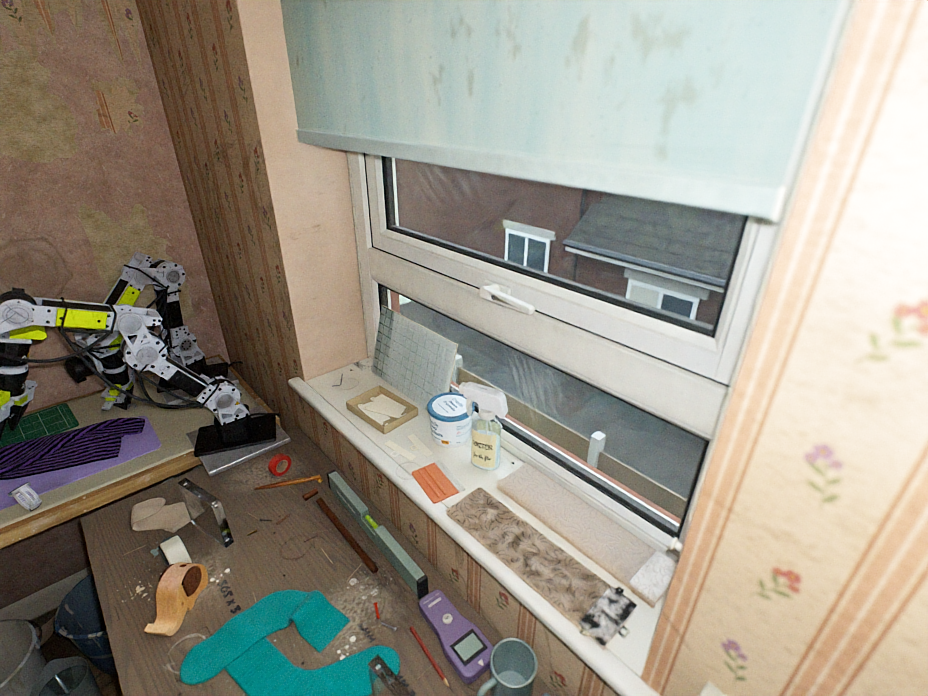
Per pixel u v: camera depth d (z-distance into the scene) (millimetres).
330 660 848
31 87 1270
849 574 399
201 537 1080
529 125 588
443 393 1087
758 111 410
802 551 423
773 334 385
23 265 1386
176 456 1320
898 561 369
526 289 875
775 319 380
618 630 690
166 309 1471
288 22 927
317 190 1128
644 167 499
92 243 1474
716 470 460
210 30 1024
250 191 1146
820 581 419
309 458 1316
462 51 630
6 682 1318
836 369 360
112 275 1538
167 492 1201
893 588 378
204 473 1262
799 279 359
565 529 838
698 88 439
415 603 944
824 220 337
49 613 1751
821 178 331
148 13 1295
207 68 1104
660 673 608
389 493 1092
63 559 1744
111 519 1124
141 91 1425
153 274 1418
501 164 635
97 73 1347
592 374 799
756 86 406
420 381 1183
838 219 331
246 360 1691
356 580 987
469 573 919
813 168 332
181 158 1499
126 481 1236
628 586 749
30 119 1290
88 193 1426
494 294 879
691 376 672
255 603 940
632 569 767
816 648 441
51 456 1304
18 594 1685
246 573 1000
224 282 1582
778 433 406
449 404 1050
